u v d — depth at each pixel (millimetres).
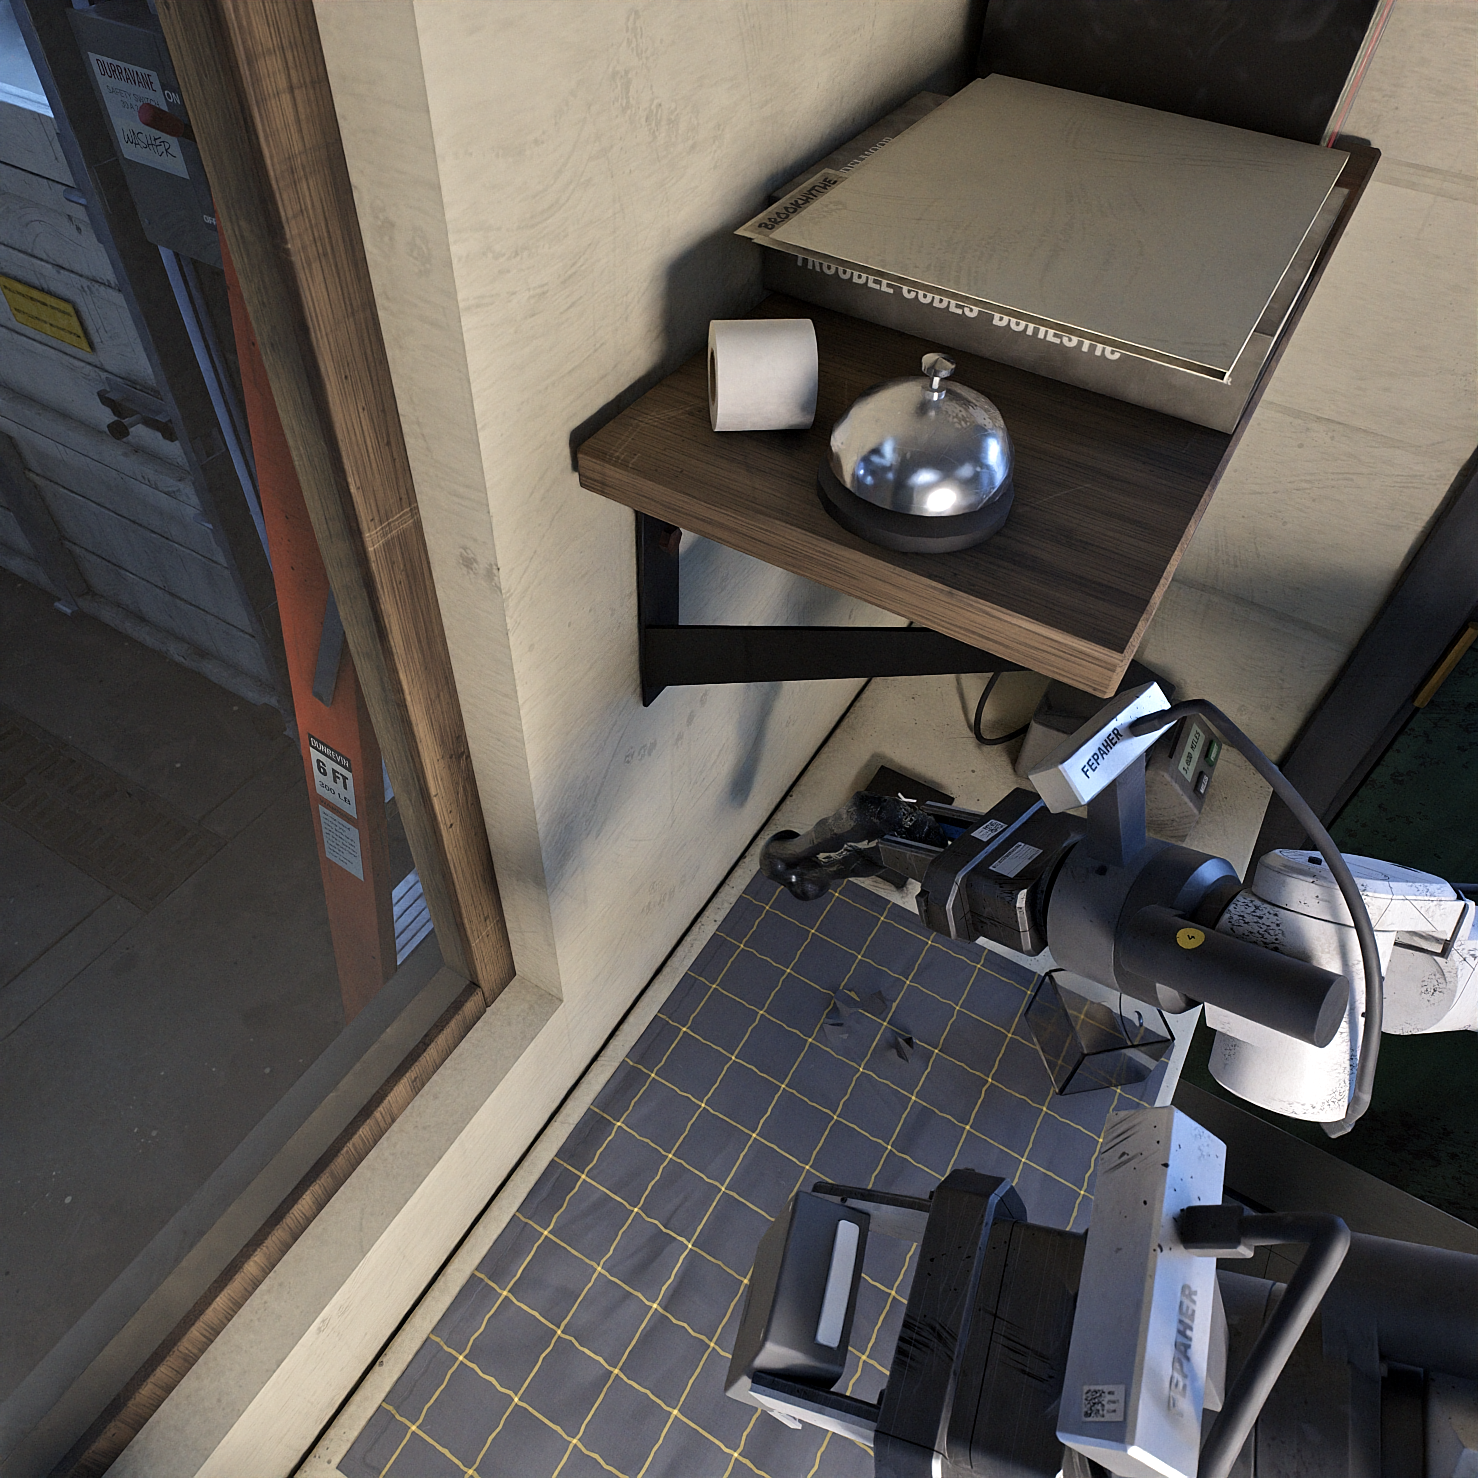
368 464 458
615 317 498
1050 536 464
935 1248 412
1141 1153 310
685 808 865
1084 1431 272
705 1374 758
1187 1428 271
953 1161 863
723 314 587
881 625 1186
